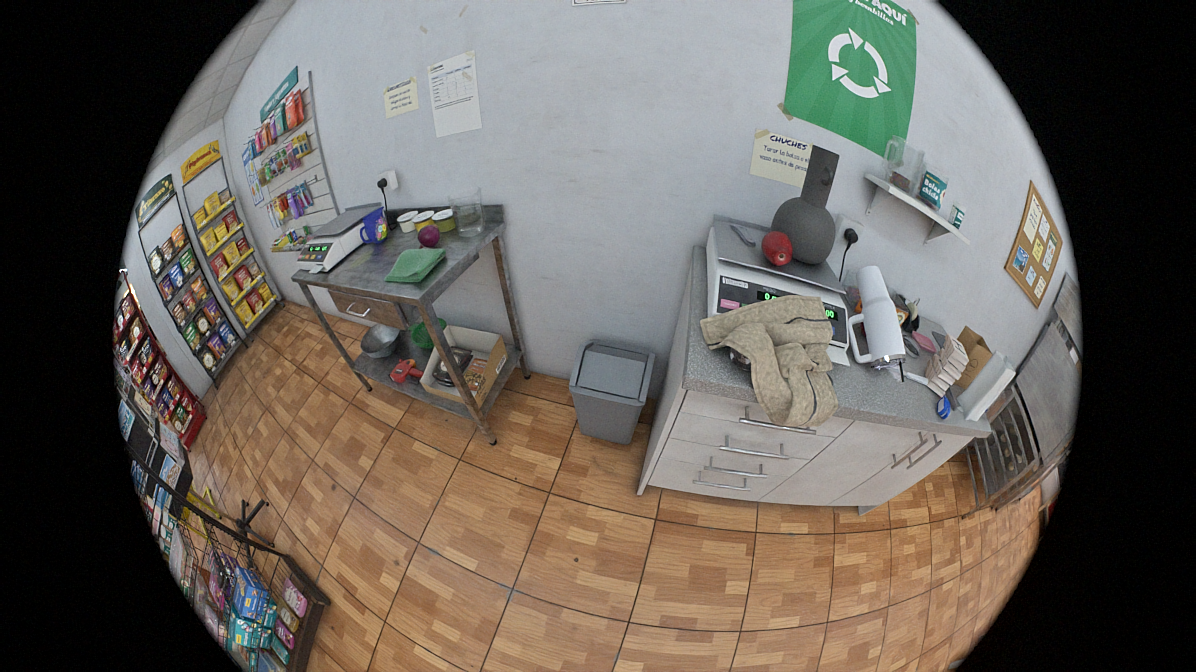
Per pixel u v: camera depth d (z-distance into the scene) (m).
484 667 0.601
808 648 0.556
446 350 0.873
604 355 1.125
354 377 1.557
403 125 0.791
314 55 0.455
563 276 1.141
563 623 0.780
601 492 1.179
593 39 0.524
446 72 0.631
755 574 0.875
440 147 0.850
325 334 1.848
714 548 0.982
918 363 0.549
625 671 0.629
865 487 0.752
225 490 0.722
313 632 0.414
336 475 1.089
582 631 0.758
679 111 0.633
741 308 0.577
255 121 0.663
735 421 0.658
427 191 0.996
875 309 0.507
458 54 0.582
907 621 0.404
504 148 0.825
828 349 0.539
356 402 1.426
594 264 1.068
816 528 0.967
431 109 0.739
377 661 0.480
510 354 1.424
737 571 0.897
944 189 0.347
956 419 0.396
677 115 0.643
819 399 0.486
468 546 0.975
